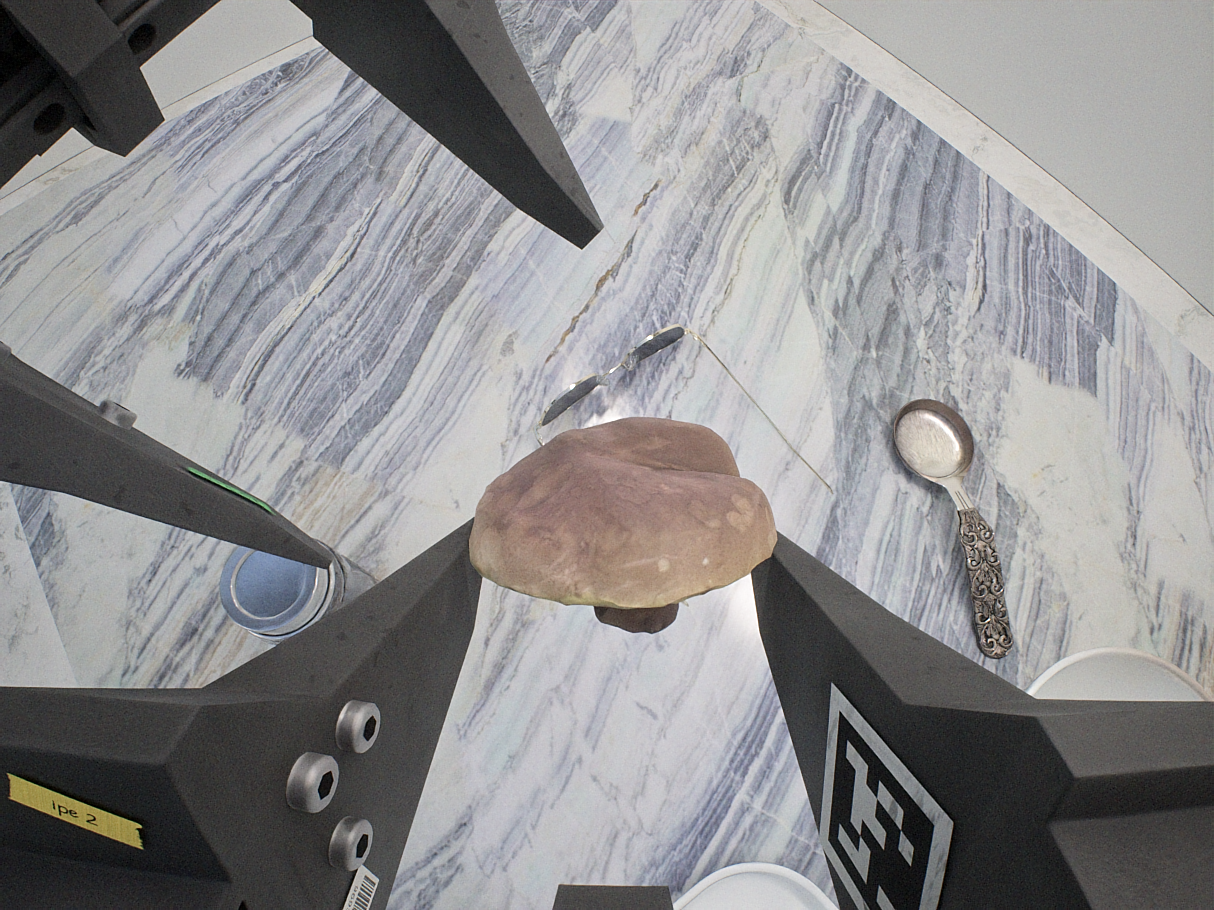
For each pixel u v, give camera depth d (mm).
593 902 51
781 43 578
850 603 91
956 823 60
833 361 441
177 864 53
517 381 436
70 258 485
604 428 127
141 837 51
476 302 461
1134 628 368
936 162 518
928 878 64
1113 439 418
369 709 75
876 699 75
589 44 576
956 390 433
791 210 495
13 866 53
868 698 77
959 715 59
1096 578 381
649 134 528
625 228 487
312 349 447
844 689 84
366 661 79
